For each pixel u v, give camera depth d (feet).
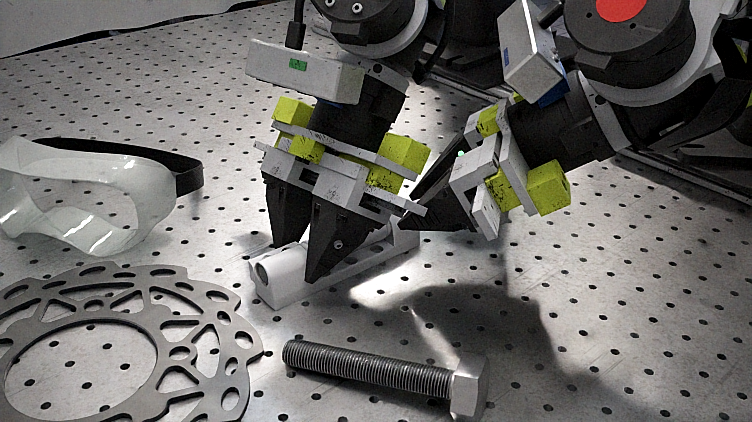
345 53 1.700
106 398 1.463
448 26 1.701
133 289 1.743
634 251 1.969
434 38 1.709
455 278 1.842
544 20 1.473
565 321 1.710
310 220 1.695
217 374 1.509
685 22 1.229
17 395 1.463
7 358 1.532
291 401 1.471
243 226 2.020
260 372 1.538
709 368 1.588
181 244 1.936
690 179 2.309
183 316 1.664
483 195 1.400
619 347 1.637
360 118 1.676
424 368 1.451
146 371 1.531
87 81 2.890
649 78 1.297
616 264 1.914
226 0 3.747
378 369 1.464
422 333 1.659
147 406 1.429
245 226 2.020
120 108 2.676
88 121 2.573
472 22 2.984
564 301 1.774
